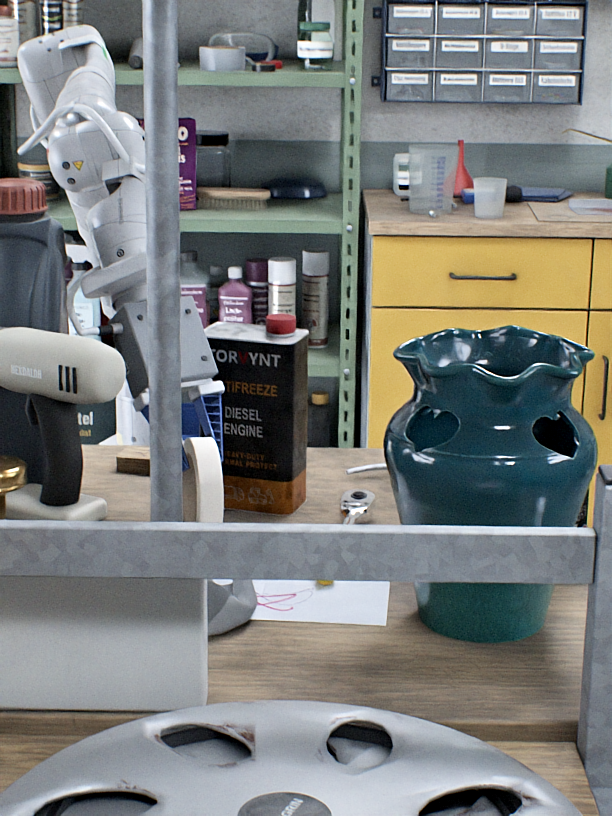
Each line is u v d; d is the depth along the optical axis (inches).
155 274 44.83
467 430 51.07
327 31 137.48
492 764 42.05
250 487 65.66
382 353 140.77
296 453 65.40
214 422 62.56
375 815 38.71
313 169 155.44
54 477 57.56
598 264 138.35
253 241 157.54
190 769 41.13
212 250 157.82
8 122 154.10
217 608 54.30
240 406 64.79
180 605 47.47
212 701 49.35
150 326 45.43
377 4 150.86
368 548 44.42
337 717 44.28
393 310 139.63
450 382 51.01
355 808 38.87
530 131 154.26
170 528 44.33
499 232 137.18
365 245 153.85
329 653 52.83
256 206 144.59
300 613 55.90
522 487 50.63
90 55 72.53
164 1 42.66
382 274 138.70
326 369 143.55
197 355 62.63
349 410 144.49
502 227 137.05
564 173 155.43
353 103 136.50
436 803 42.03
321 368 143.52
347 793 39.55
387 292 139.17
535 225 136.99
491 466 50.46
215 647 53.17
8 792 40.80
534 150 154.79
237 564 44.58
